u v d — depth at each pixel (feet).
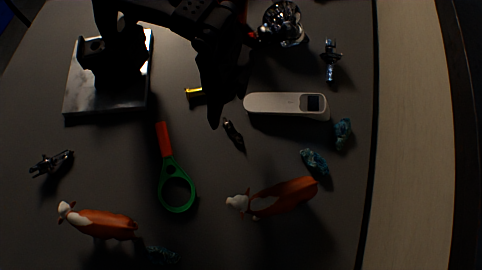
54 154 1.603
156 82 1.791
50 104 1.714
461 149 0.859
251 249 1.488
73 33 1.915
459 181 0.833
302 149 1.684
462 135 0.867
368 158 1.682
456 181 0.851
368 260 1.464
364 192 1.612
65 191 1.533
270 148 1.679
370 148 1.882
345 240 1.517
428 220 1.022
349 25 2.022
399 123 1.510
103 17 1.160
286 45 1.913
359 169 1.657
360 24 2.034
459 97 0.917
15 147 1.600
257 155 1.662
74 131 1.660
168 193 1.568
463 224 0.709
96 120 1.690
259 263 1.464
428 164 1.129
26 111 1.690
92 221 1.270
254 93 1.707
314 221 1.549
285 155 1.668
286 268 1.459
